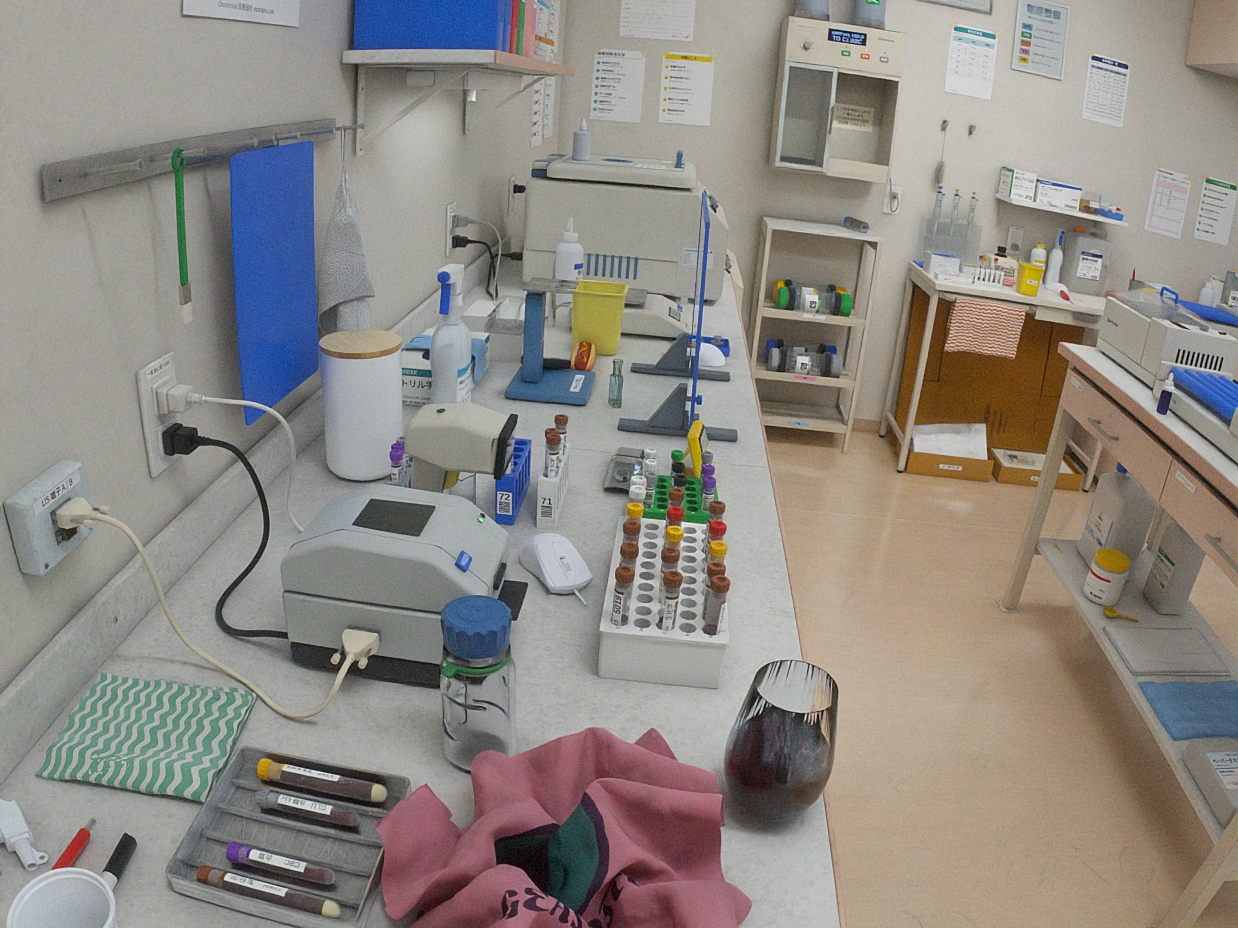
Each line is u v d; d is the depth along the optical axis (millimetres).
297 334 1084
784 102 3052
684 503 1046
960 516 3102
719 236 2110
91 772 590
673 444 1331
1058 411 2270
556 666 812
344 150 1149
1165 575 2037
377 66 1248
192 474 932
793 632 889
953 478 3420
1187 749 1499
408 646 744
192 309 890
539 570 940
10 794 557
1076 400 2123
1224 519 1396
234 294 986
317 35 1084
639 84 3310
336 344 1079
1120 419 1868
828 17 2978
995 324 3058
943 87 3187
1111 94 3094
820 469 3411
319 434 1272
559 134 3421
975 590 2616
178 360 874
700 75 3273
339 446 1108
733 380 1641
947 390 3602
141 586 800
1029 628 2421
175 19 737
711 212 2088
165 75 746
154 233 788
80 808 564
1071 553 2353
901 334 3584
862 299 3591
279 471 1134
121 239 731
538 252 2168
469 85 1360
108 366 741
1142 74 3036
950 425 3462
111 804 576
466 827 617
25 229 585
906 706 2076
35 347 624
